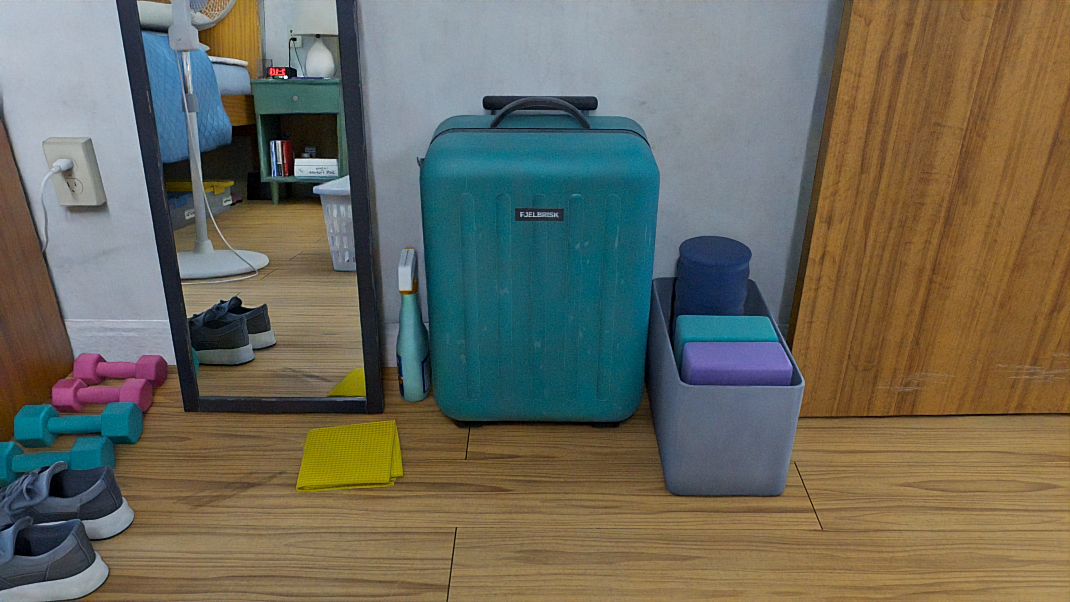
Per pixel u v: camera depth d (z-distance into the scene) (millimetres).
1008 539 1242
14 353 1448
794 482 1354
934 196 1295
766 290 1583
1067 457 1412
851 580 1171
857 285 1366
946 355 1437
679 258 1441
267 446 1429
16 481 1223
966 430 1478
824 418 1508
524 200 1232
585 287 1301
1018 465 1393
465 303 1314
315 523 1266
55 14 1348
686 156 1457
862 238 1326
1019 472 1377
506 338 1344
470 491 1331
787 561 1202
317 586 1157
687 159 1460
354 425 1459
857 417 1511
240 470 1373
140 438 1446
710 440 1268
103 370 1574
